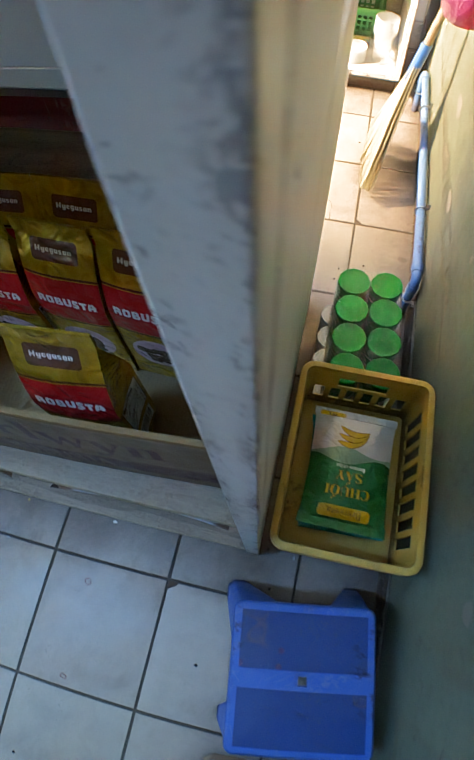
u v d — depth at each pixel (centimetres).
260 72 5.7
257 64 5.6
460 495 69.4
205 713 95.3
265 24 5.4
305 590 105.7
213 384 15.6
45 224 44.5
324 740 68.7
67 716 95.0
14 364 43.6
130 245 9.5
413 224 149.2
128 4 5.0
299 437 98.4
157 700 96.5
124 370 48.8
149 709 95.7
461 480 70.2
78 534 111.9
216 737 93.3
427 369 102.4
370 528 84.2
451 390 83.4
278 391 32.8
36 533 112.0
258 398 16.2
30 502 115.3
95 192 47.5
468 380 75.7
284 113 8.6
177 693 97.1
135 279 47.2
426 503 76.9
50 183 47.8
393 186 157.7
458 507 69.1
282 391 42.5
